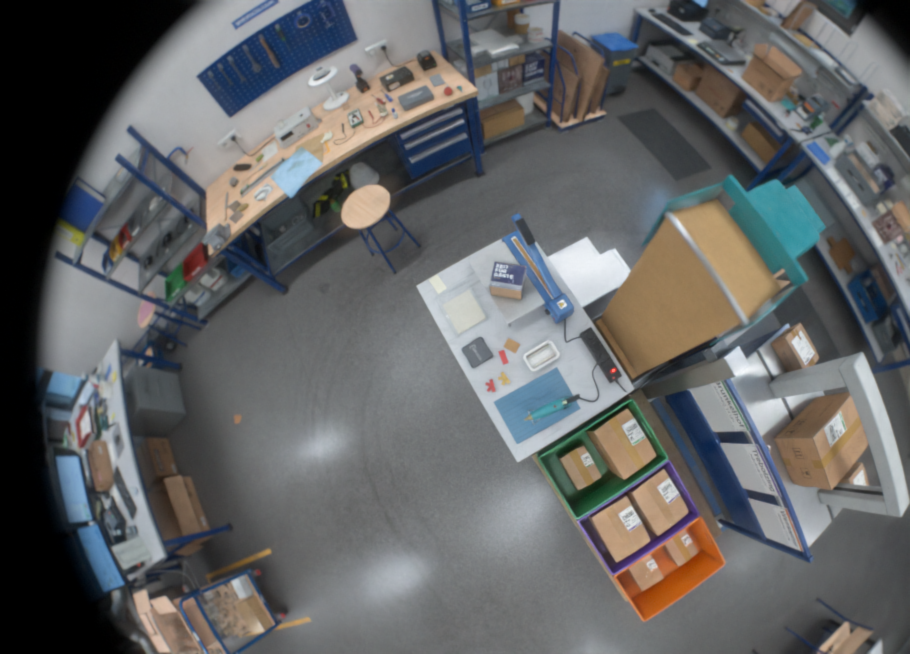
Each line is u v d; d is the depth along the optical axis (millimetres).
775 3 1348
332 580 2049
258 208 1621
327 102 1758
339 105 1752
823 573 2015
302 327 2393
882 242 1609
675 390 1775
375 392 2308
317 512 2145
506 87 2144
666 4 2057
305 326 2394
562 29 2137
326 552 2090
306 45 1289
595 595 2061
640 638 1984
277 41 1137
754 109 1905
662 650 1956
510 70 1995
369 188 1916
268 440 2232
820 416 1286
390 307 2418
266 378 2319
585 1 1878
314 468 2204
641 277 1221
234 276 2335
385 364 2344
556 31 1714
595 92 2465
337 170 2437
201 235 1986
